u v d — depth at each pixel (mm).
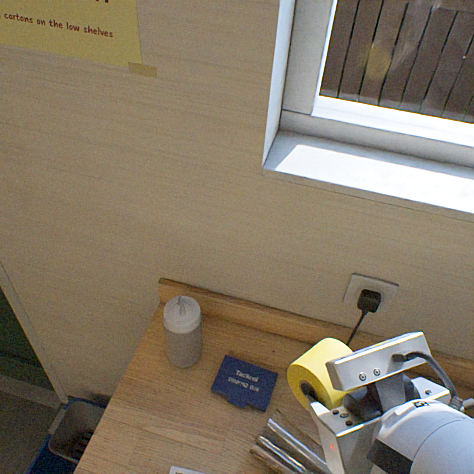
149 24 600
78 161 815
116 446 797
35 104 752
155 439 808
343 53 2567
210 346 947
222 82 628
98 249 985
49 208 934
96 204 883
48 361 1500
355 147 761
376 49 2502
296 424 841
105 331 1241
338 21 2459
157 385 880
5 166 882
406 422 340
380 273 793
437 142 726
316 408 461
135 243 933
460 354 882
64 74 694
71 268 1069
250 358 932
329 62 2624
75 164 823
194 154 729
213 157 722
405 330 879
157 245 917
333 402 476
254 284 914
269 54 582
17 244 1064
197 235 861
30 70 707
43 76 708
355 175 706
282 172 703
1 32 672
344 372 376
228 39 584
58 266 1079
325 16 644
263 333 977
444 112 2633
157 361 917
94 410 1474
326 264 816
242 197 763
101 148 778
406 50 2462
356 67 2600
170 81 650
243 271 896
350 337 898
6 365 1652
